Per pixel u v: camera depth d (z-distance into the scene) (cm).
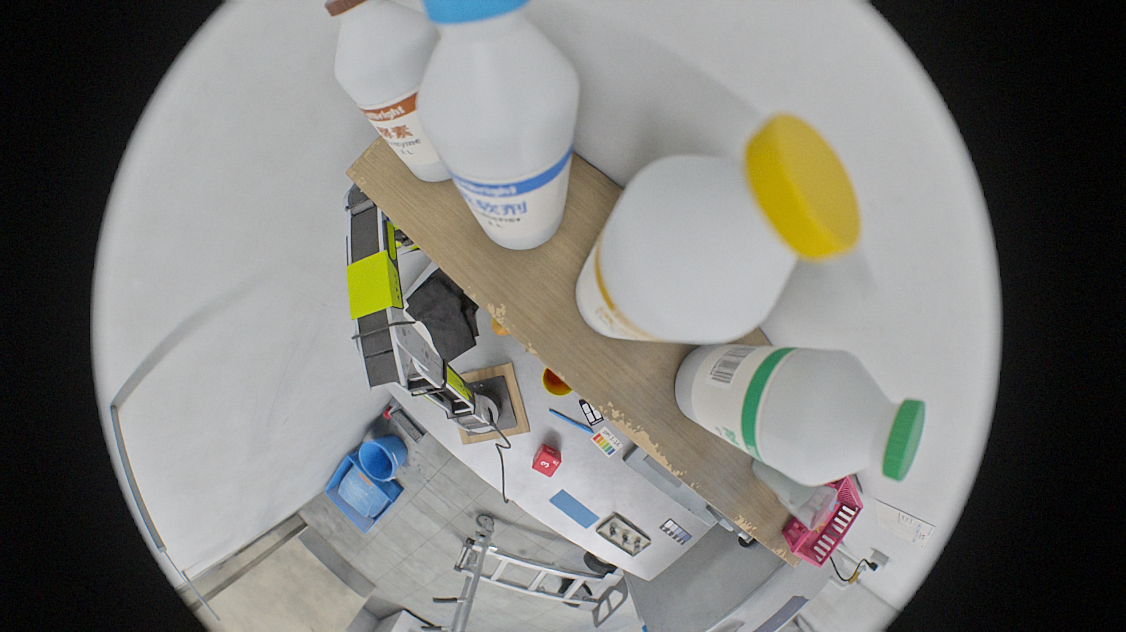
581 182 28.0
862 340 13.4
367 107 14.3
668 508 72.3
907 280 6.7
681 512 72.2
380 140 28.4
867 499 20.8
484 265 27.7
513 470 73.1
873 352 12.6
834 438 8.1
